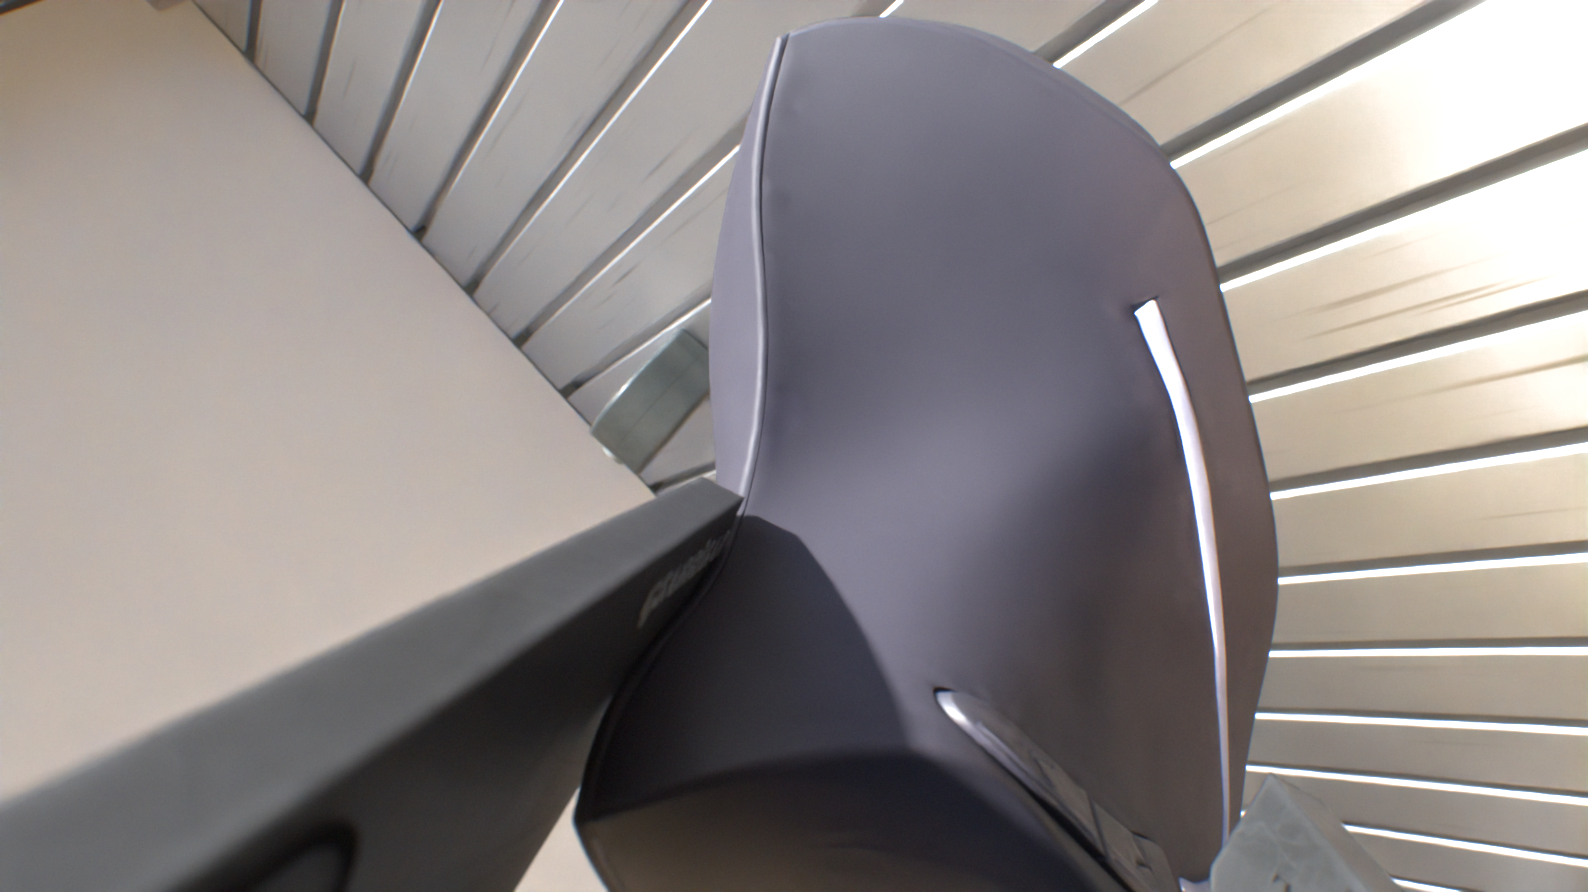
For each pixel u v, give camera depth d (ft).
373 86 1.811
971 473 0.288
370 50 1.732
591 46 1.405
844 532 0.273
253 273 1.924
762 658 0.223
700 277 1.654
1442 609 1.249
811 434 0.288
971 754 0.206
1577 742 1.282
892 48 0.283
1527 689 1.265
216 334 1.858
